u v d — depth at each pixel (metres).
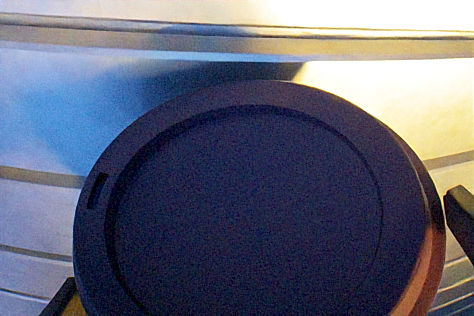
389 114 0.131
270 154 0.085
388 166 0.075
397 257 0.059
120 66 0.101
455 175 0.162
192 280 0.061
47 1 0.089
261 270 0.062
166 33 0.114
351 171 0.077
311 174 0.079
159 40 0.108
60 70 0.097
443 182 0.162
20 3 0.087
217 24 0.103
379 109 0.129
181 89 0.108
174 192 0.079
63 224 0.123
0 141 0.102
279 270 0.062
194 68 0.107
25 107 0.099
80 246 0.064
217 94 0.097
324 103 0.091
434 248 0.066
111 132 0.109
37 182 0.115
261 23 0.105
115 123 0.108
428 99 0.133
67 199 0.118
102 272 0.060
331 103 0.090
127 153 0.084
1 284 0.138
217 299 0.058
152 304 0.057
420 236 0.061
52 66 0.096
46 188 0.114
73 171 0.113
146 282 0.061
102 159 0.083
